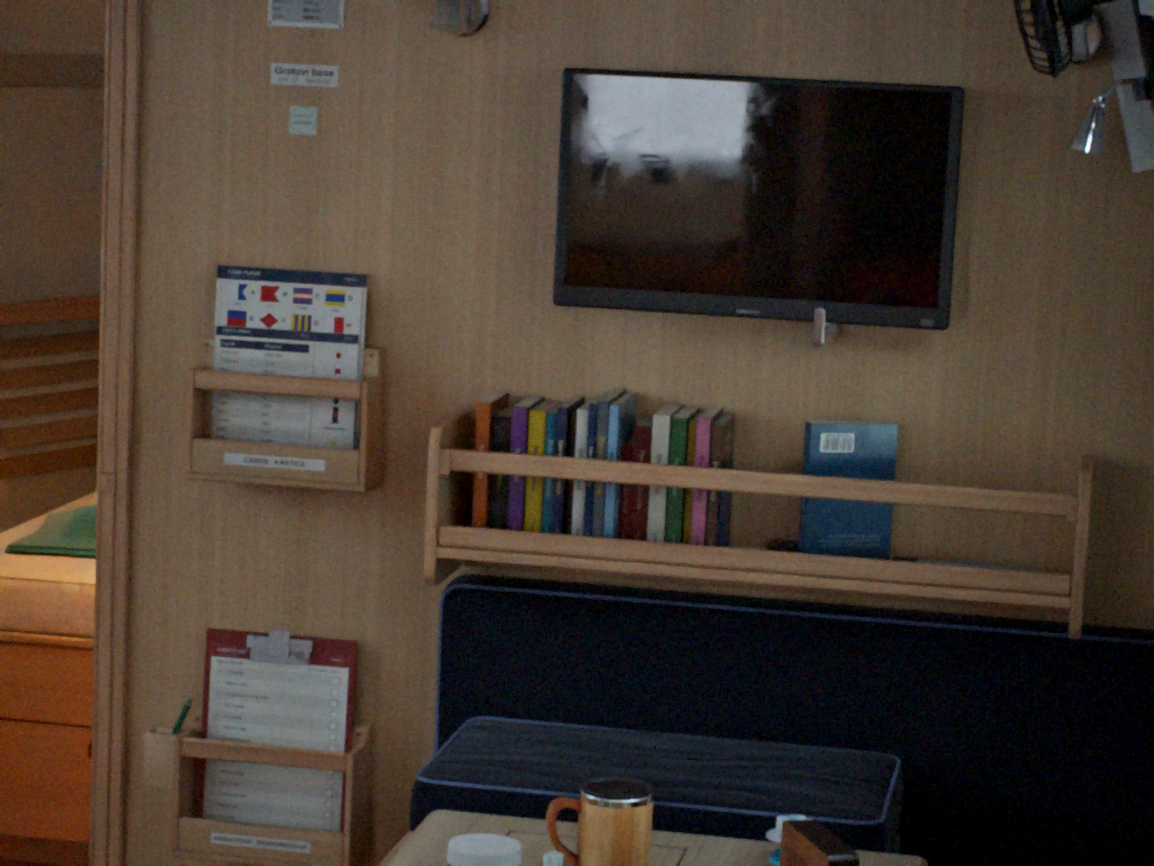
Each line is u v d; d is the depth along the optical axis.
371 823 4.096
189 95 3.997
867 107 3.723
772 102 3.746
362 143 3.959
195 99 3.996
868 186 3.737
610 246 3.814
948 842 3.852
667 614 3.890
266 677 4.055
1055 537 3.849
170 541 4.095
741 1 3.830
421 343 3.982
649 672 3.901
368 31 3.935
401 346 3.988
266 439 3.990
